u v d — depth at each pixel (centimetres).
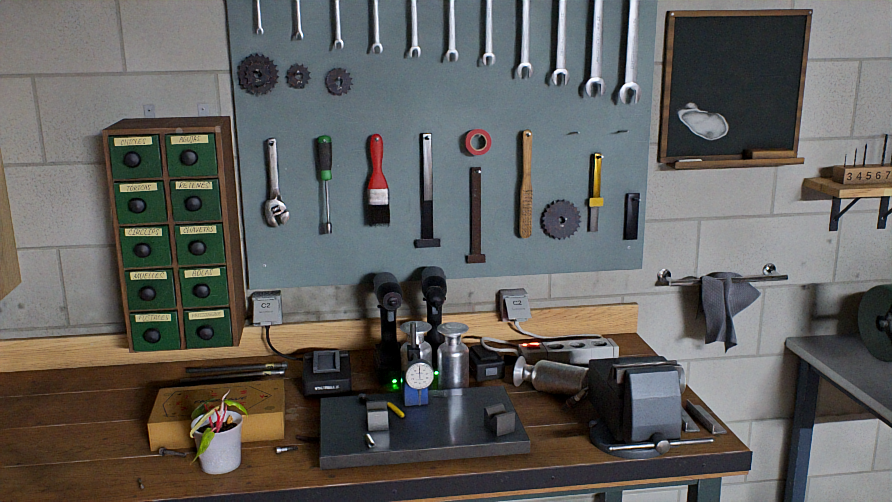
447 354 182.0
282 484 153.1
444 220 206.3
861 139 219.0
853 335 232.9
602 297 221.1
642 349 212.1
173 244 182.0
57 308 202.0
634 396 151.7
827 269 228.1
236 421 161.2
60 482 154.5
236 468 158.6
